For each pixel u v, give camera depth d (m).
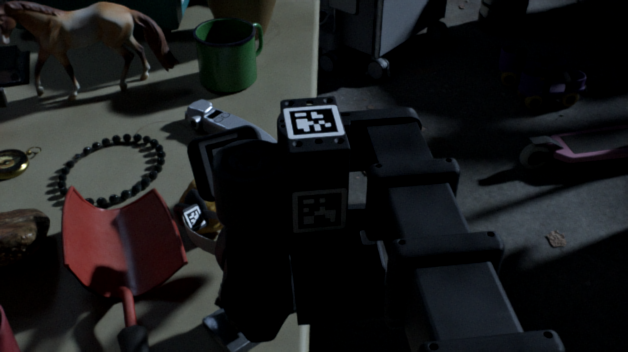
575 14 2.828
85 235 0.702
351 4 2.200
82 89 0.993
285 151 0.368
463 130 2.175
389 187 0.347
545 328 1.552
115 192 0.807
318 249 0.381
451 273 0.297
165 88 0.993
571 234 1.794
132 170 0.841
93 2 1.080
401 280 0.306
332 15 2.340
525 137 2.141
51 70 1.038
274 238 0.389
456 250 0.300
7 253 0.662
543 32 2.703
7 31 0.877
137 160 0.857
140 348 0.592
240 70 0.960
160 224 0.721
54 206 0.789
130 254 0.715
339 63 2.436
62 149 0.877
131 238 0.732
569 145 1.986
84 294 0.682
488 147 2.102
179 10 1.109
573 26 2.742
